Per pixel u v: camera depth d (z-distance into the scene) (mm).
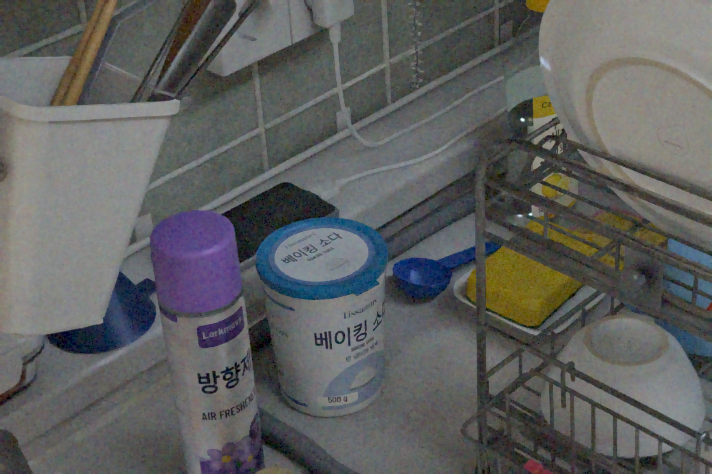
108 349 1086
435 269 1241
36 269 765
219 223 921
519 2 1477
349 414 1106
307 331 1053
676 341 986
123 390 1120
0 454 768
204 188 1242
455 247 1290
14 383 1017
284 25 1180
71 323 802
